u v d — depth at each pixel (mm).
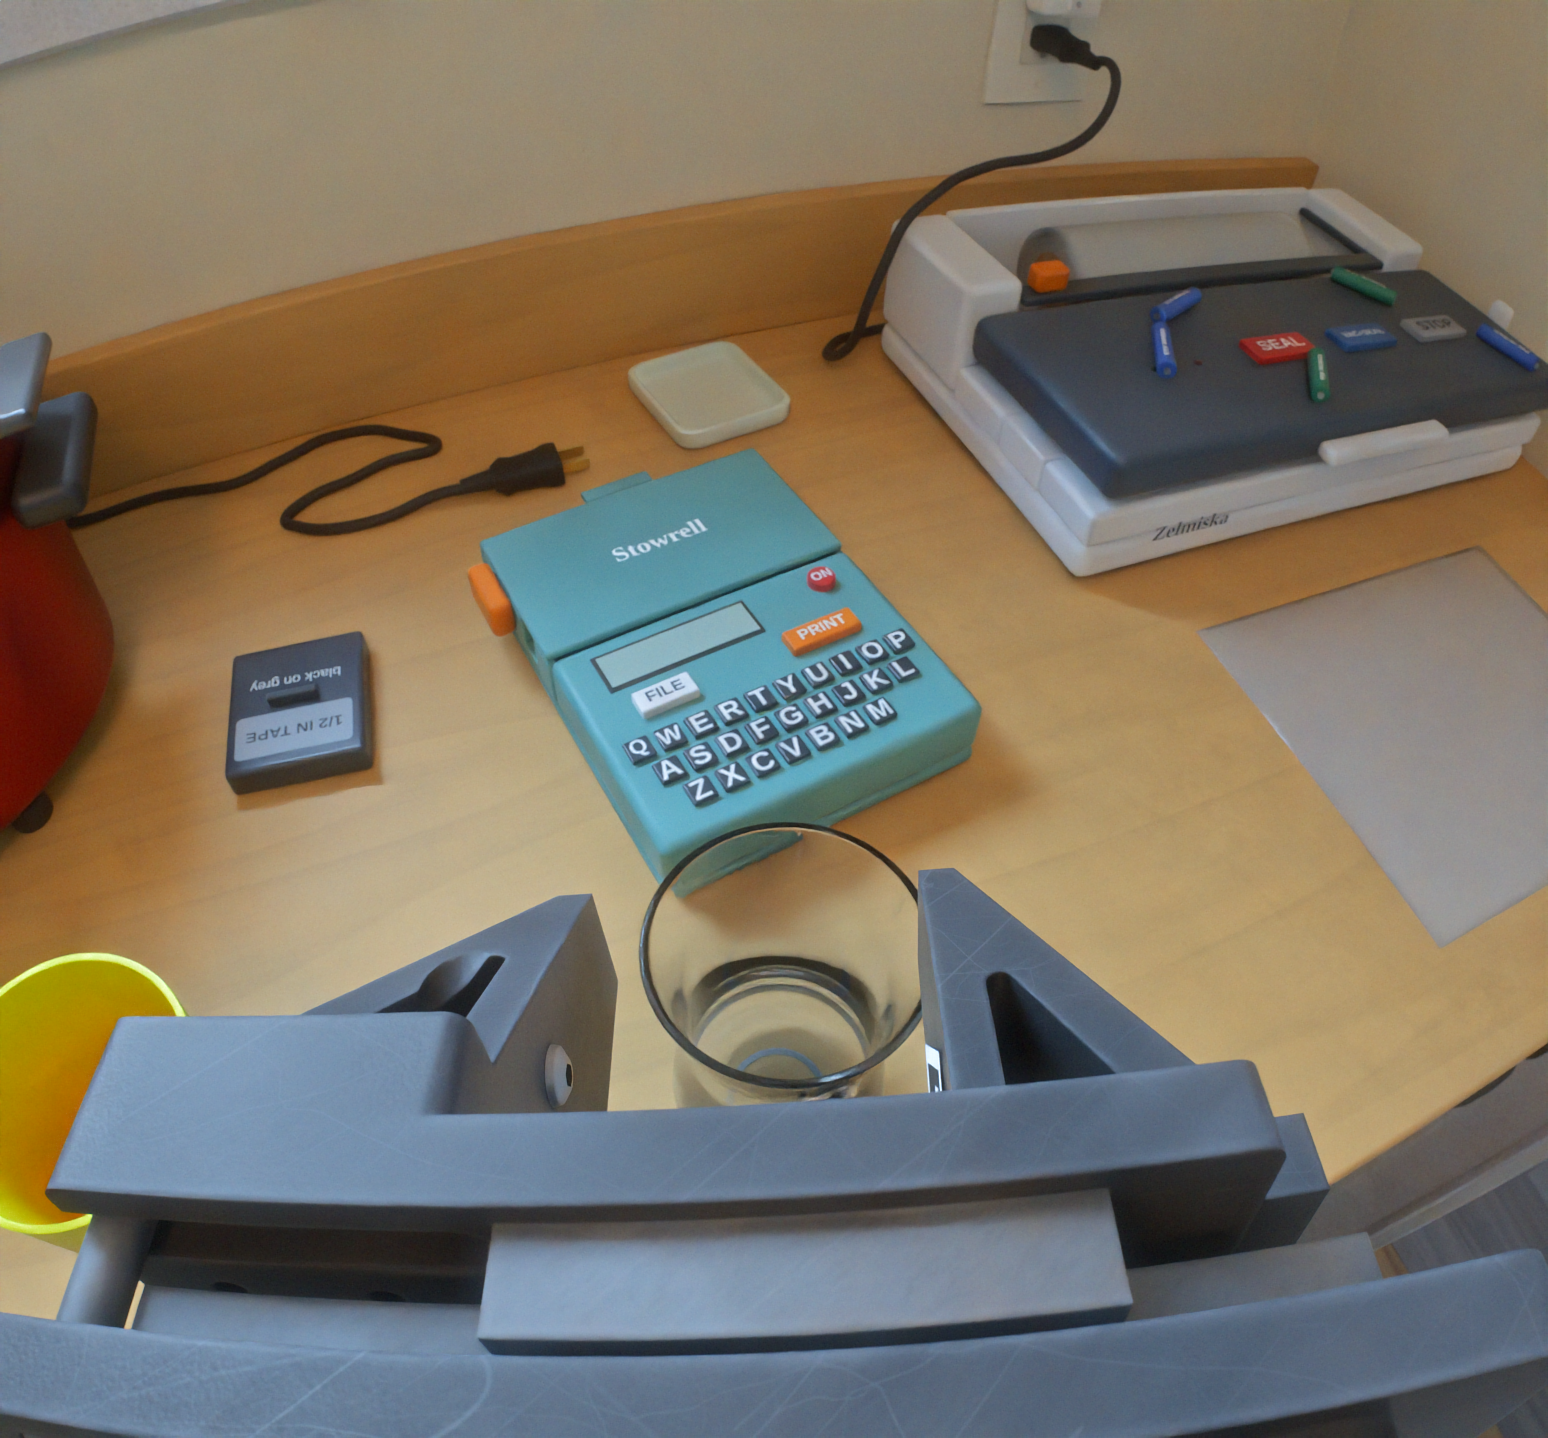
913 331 619
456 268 578
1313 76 695
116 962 271
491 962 106
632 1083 388
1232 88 684
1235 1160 64
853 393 652
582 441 615
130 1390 55
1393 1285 55
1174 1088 68
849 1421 54
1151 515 524
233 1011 396
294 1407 55
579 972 114
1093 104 661
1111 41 626
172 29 427
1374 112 675
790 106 595
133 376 540
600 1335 61
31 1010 273
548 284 609
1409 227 689
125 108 446
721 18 536
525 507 578
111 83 433
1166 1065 97
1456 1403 54
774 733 434
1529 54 541
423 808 457
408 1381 56
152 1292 68
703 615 475
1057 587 553
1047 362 527
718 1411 54
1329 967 423
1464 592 570
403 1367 57
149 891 426
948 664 517
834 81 591
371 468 590
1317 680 521
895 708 447
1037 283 564
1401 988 417
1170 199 648
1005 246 635
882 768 440
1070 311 562
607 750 430
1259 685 517
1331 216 673
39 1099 284
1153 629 537
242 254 534
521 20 498
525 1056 91
